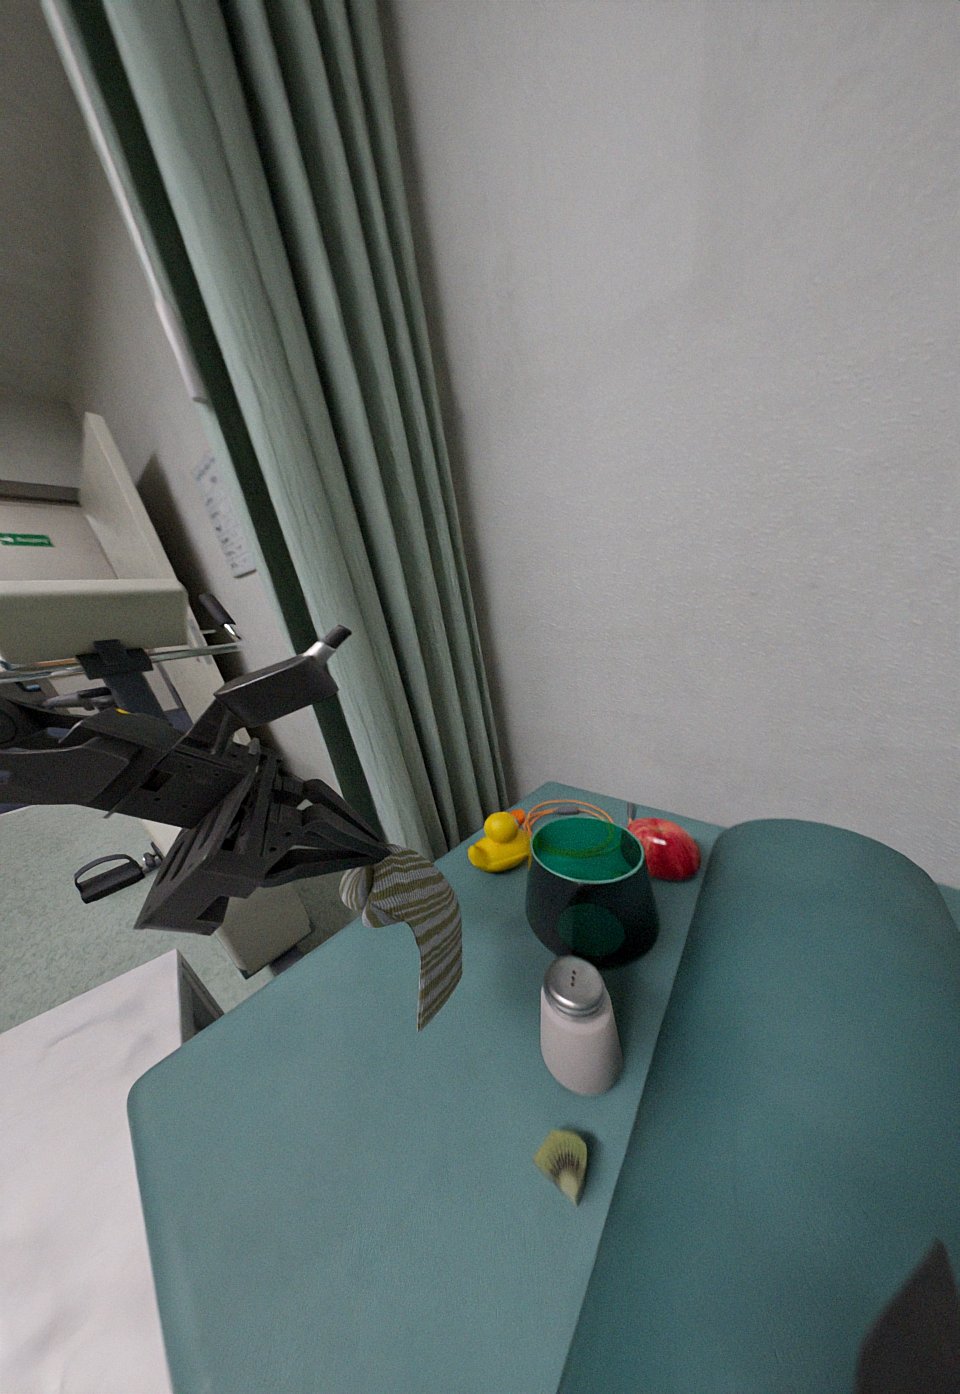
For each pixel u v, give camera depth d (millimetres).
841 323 319
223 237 331
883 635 378
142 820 843
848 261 305
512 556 613
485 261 470
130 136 352
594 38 343
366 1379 165
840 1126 175
